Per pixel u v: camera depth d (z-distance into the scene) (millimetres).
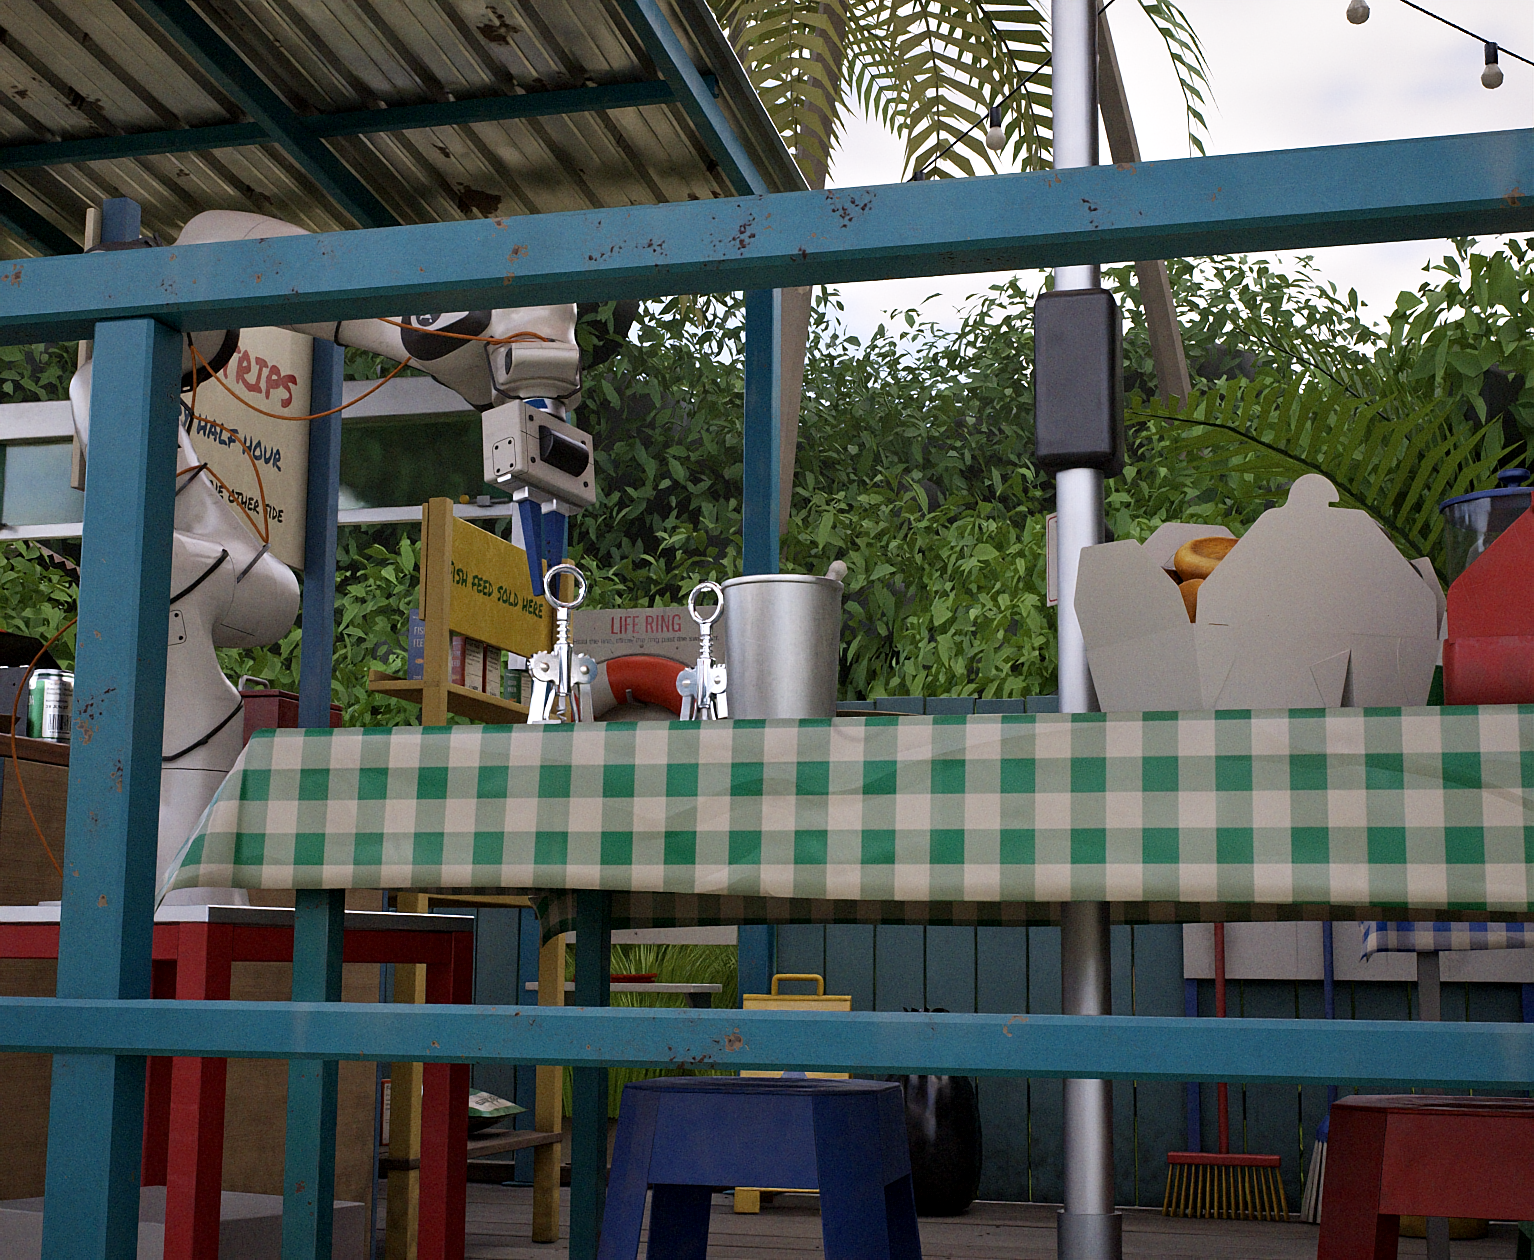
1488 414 12837
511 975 6046
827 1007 5468
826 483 22989
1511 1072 1063
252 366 3652
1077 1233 1891
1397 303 13036
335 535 3828
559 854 1708
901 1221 2235
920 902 2367
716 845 1677
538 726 1740
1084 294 2004
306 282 1310
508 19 5426
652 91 5658
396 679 4358
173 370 1364
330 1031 1235
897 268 1238
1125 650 1800
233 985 3436
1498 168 1129
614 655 6085
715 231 1243
